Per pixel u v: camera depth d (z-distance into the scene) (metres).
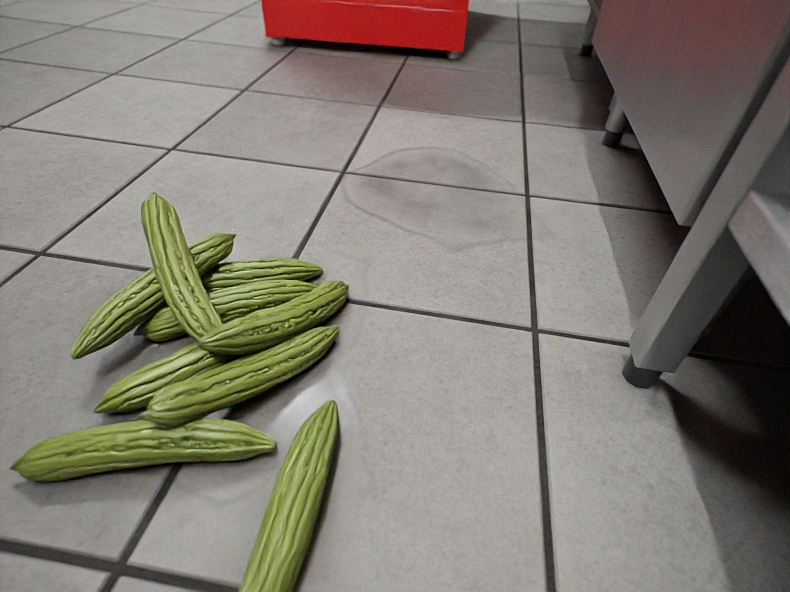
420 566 0.341
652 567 0.348
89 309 0.516
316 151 0.825
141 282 0.462
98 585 0.325
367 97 1.028
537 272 0.599
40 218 0.637
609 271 0.608
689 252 0.380
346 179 0.756
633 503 0.383
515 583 0.336
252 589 0.295
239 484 0.379
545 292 0.571
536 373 0.479
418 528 0.360
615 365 0.490
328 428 0.385
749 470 0.410
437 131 0.912
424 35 1.211
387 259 0.606
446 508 0.372
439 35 1.208
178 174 0.742
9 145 0.784
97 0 1.532
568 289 0.577
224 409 0.430
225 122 0.897
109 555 0.339
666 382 0.476
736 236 0.326
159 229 0.457
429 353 0.490
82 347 0.418
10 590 0.322
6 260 0.571
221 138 0.845
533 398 0.454
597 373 0.481
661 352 0.430
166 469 0.386
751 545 0.364
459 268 0.599
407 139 0.879
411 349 0.493
